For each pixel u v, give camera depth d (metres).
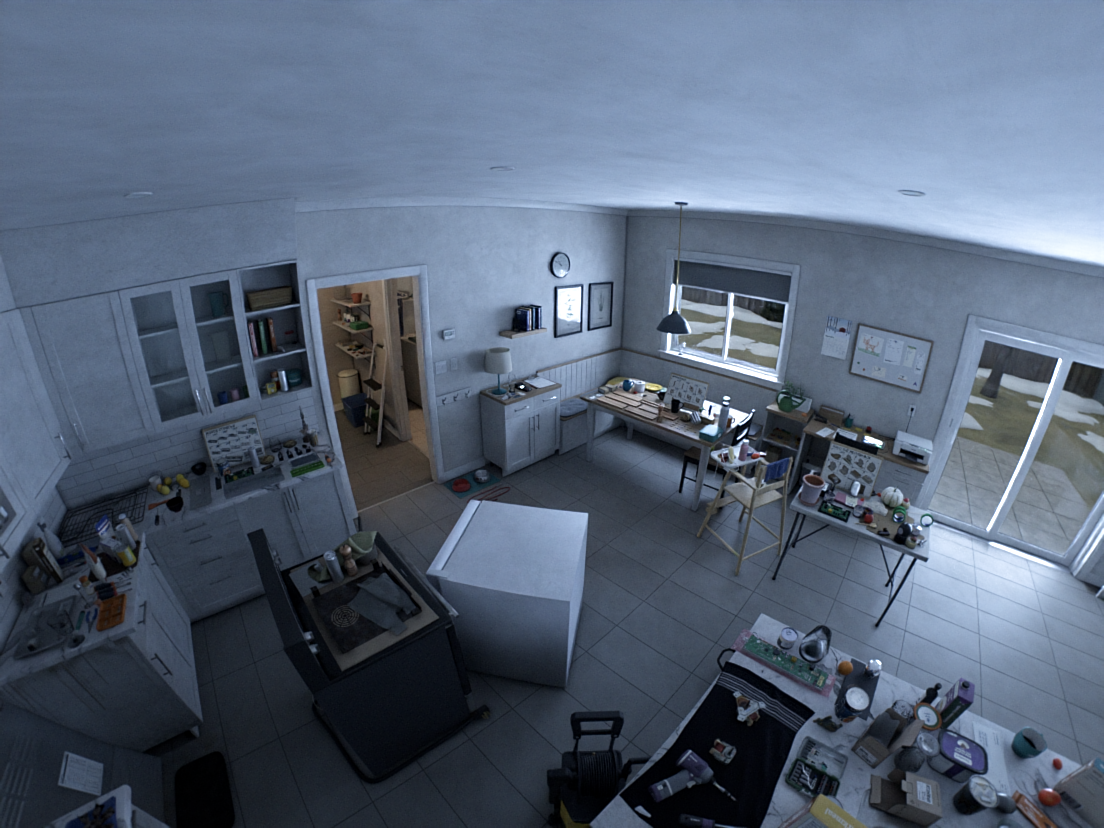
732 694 1.217
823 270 3.605
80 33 0.283
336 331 5.488
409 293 6.165
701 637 2.428
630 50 0.601
